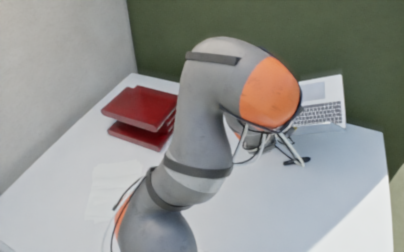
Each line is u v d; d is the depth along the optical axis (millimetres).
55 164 1283
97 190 1152
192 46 1751
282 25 1422
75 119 1612
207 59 469
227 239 1000
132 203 587
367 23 1224
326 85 1218
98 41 1612
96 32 1574
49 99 1386
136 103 1344
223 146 518
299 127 1065
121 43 1823
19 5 1073
